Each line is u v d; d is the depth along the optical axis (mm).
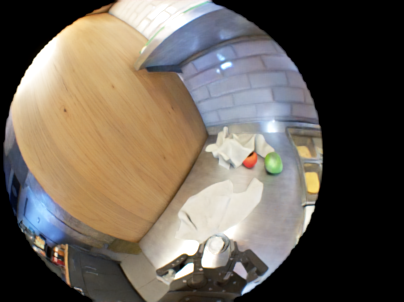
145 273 488
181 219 254
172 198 363
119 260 727
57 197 110
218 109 401
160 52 159
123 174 238
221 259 94
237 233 128
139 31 175
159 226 281
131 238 242
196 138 459
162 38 97
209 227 178
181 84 384
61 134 125
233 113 353
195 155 456
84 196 165
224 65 205
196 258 66
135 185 261
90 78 145
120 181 232
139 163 269
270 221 77
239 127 365
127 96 229
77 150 158
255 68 114
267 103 179
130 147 249
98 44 103
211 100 386
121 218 228
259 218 111
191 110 431
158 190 316
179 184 386
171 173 353
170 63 276
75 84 121
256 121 275
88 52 98
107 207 204
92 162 185
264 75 103
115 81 197
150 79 272
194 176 382
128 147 246
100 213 188
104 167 205
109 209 207
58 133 119
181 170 390
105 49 133
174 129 355
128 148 246
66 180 136
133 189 257
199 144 480
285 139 145
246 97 247
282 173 117
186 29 64
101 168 200
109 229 198
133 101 243
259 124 266
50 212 89
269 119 213
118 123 223
